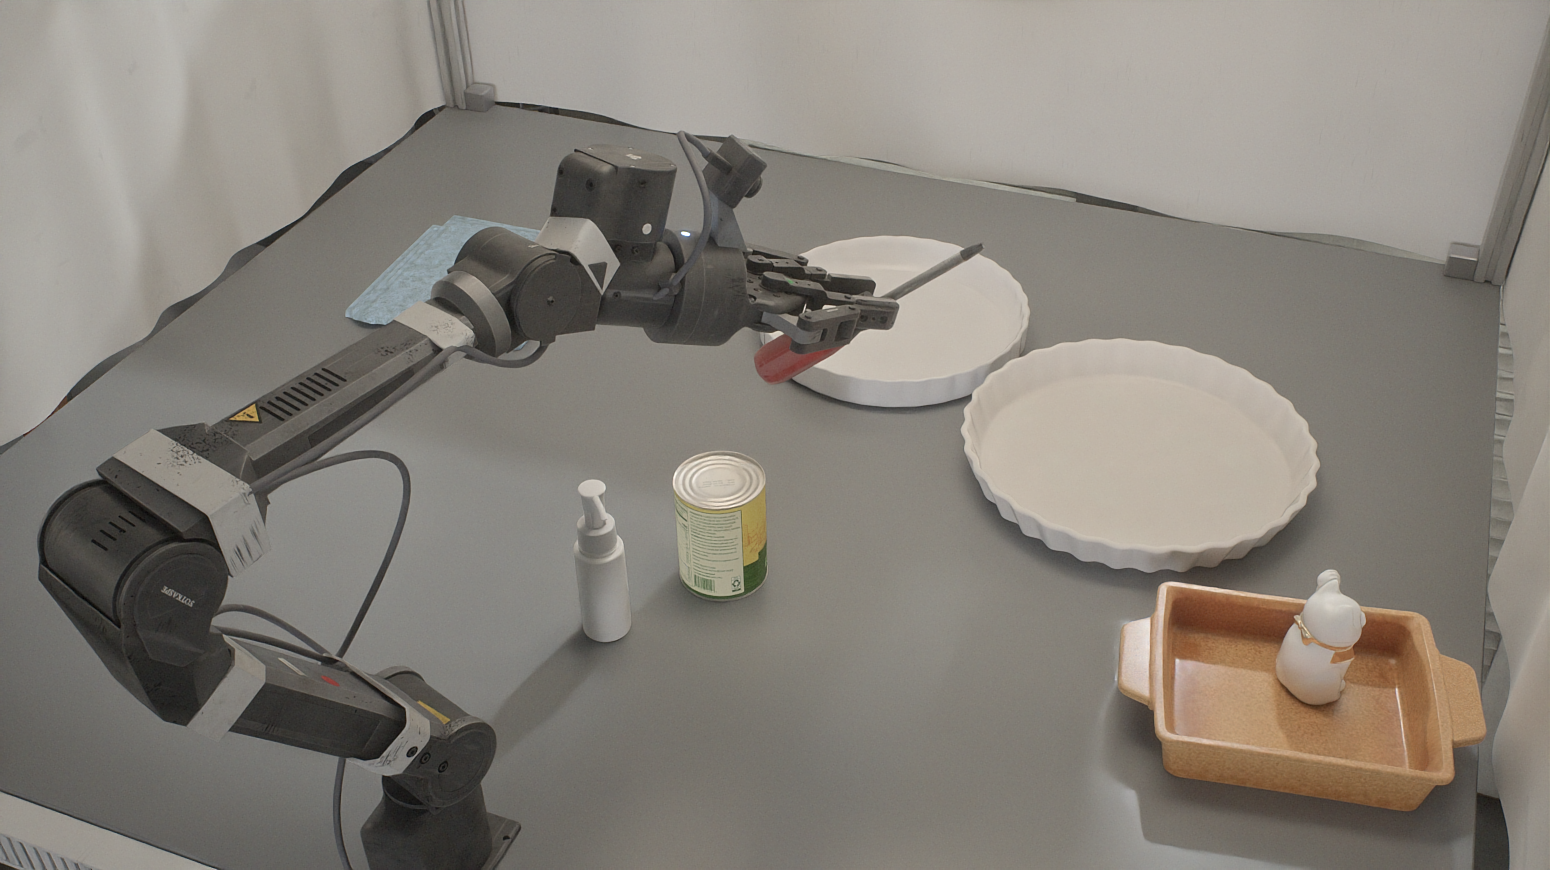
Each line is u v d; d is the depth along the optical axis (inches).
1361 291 65.80
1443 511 54.28
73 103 58.11
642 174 36.94
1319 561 52.31
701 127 78.20
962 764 45.51
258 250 106.10
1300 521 53.97
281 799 44.84
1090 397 59.37
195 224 65.94
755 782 45.08
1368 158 66.99
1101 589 51.37
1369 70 64.80
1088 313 64.75
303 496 55.87
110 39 59.57
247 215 69.56
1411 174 66.44
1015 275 67.24
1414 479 55.72
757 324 39.73
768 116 76.59
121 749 46.45
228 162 67.72
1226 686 47.37
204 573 30.51
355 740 36.90
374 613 50.97
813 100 74.86
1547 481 46.21
